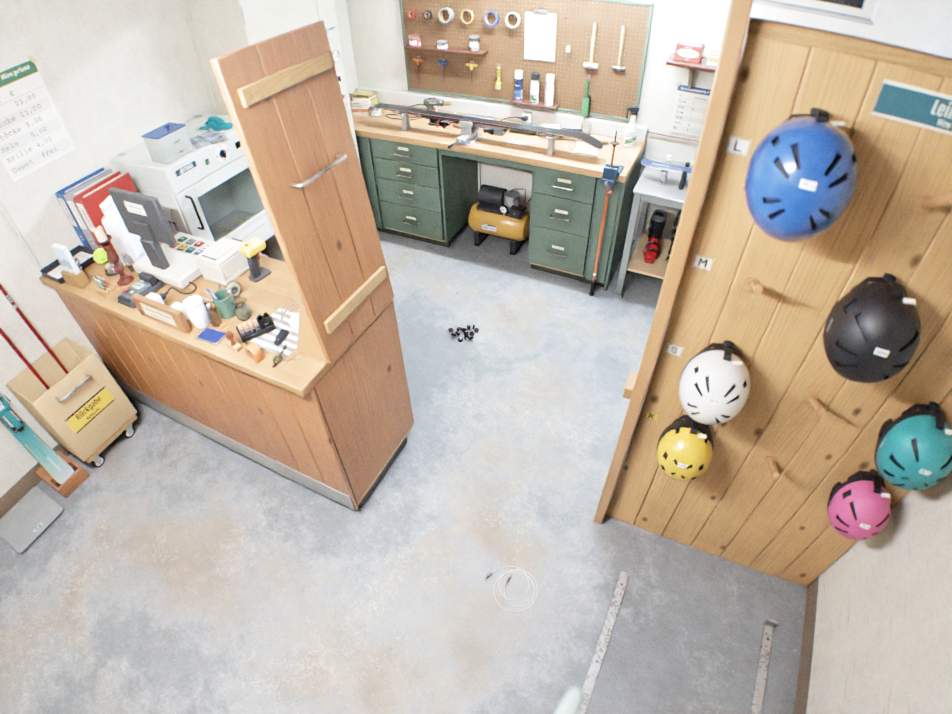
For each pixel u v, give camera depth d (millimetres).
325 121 1503
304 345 1802
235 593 2149
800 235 1005
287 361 1817
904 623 1295
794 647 1910
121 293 2070
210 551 2288
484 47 3357
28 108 1995
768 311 1366
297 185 1427
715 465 1849
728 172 1181
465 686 1884
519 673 1913
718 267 1353
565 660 1941
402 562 2252
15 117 1958
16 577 2156
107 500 2474
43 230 2236
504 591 2150
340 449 2067
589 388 2957
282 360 1821
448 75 3604
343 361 1903
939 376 1236
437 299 3568
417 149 3478
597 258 3344
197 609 2094
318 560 2262
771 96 1031
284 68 1317
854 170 907
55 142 2155
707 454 1632
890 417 1387
